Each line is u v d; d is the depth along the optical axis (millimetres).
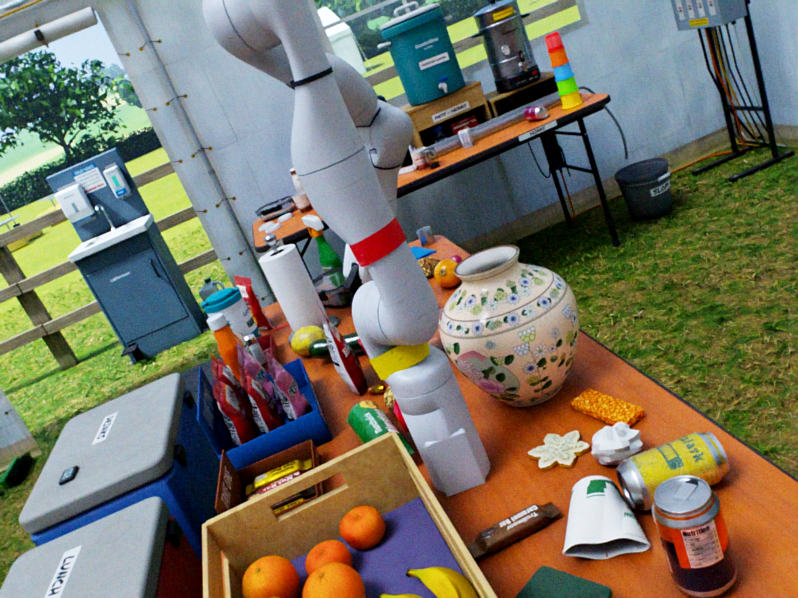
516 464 1064
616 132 4231
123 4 3511
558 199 4279
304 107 841
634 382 1139
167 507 1561
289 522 1021
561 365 1134
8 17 3421
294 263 1813
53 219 5171
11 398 5406
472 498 1031
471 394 1302
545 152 3974
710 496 694
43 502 1682
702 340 2557
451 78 3527
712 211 3570
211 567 918
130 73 3609
